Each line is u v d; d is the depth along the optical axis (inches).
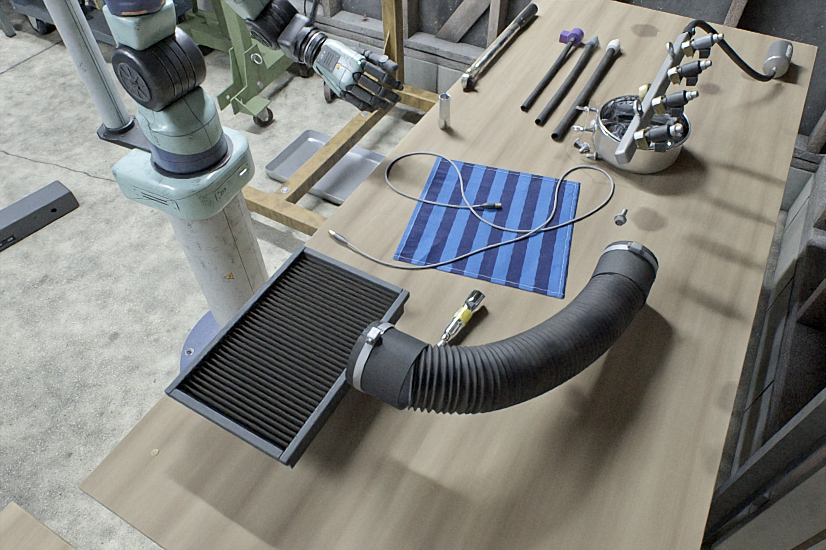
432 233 37.01
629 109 43.02
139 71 38.71
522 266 35.17
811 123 79.77
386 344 24.30
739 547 53.30
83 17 41.79
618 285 29.55
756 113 45.18
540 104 46.17
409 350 24.13
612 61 50.22
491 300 33.59
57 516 58.93
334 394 26.70
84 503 59.74
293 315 30.34
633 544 25.03
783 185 39.78
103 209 87.96
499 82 48.24
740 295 33.69
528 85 47.92
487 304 33.41
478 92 47.32
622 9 56.31
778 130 43.76
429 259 35.62
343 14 105.05
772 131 43.69
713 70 49.18
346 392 28.51
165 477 27.06
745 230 37.06
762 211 38.16
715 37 37.32
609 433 28.29
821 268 65.55
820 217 68.47
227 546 25.09
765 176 40.40
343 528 25.54
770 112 45.25
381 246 36.39
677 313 32.90
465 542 25.13
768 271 79.12
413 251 36.02
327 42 39.24
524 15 53.49
